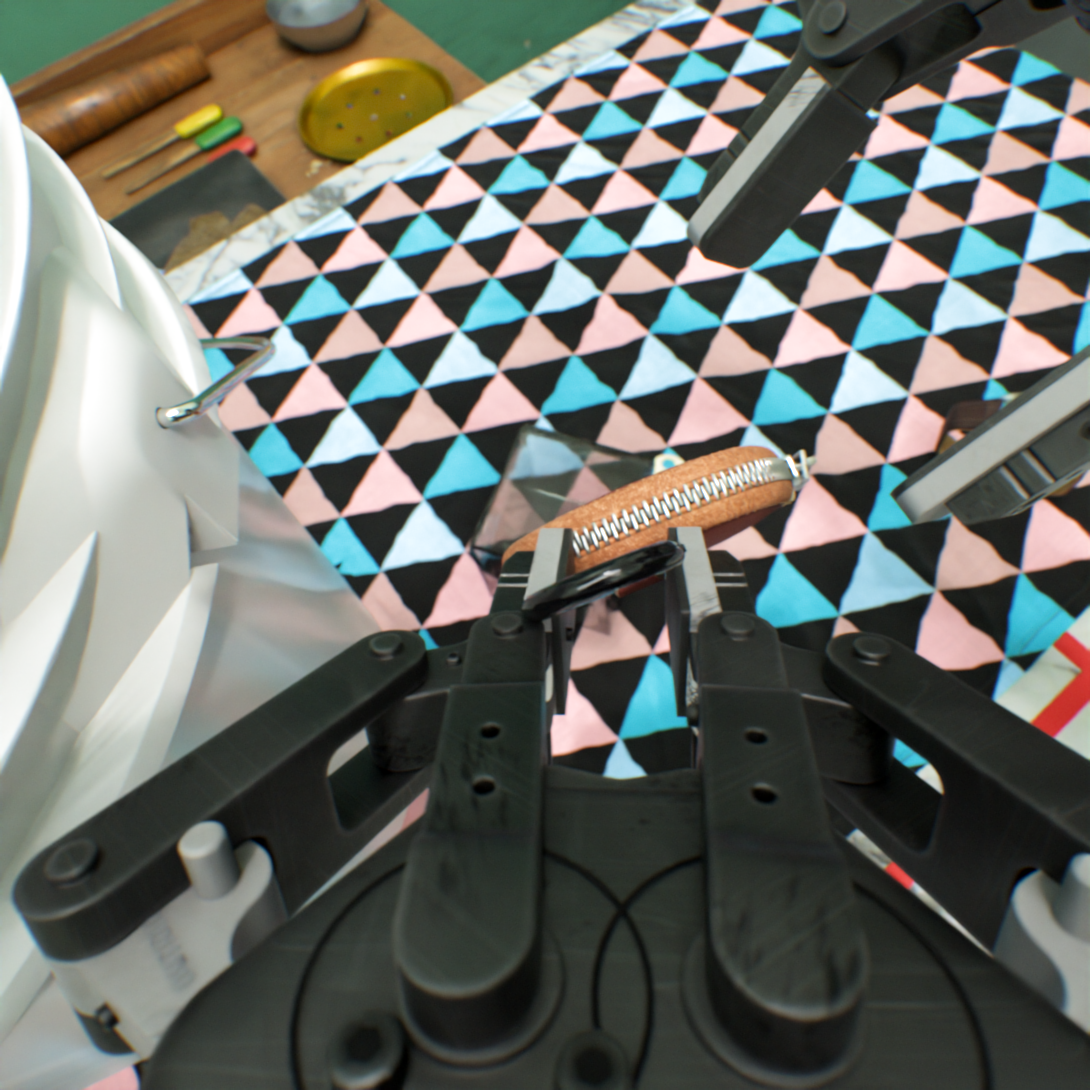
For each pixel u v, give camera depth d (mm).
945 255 516
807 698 103
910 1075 55
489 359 514
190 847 78
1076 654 394
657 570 104
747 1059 56
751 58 626
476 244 562
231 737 94
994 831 82
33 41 967
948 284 505
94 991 74
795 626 414
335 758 268
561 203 572
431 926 60
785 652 113
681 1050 58
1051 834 75
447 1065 57
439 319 533
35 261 129
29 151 165
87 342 126
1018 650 394
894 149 565
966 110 576
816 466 451
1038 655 394
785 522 442
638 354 501
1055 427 111
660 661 413
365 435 496
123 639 136
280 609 221
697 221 150
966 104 579
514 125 617
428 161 606
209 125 1004
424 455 485
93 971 73
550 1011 60
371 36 1067
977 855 85
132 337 134
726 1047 57
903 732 92
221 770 89
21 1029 147
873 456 454
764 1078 54
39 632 114
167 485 135
